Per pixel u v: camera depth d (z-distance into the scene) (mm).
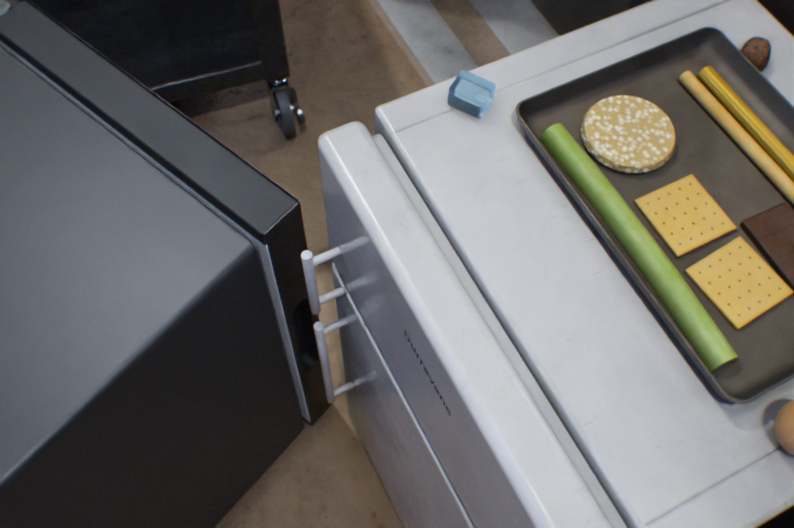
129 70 1650
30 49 1032
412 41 1966
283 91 1730
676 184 731
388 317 787
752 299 674
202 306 885
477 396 641
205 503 1258
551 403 654
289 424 1369
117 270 890
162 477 1066
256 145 1805
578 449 633
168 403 954
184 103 1861
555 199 731
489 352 659
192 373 960
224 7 1745
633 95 790
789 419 590
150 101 993
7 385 821
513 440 623
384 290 755
